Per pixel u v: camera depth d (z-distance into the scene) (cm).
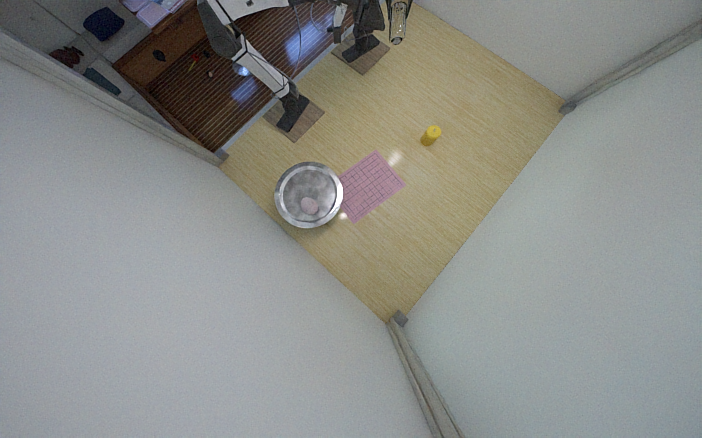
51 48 148.4
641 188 34.8
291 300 33.6
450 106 81.6
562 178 54.1
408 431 26.8
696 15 47.6
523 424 25.6
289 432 15.4
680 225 26.8
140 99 145.0
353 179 77.2
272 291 31.5
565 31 66.1
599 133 54.6
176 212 29.7
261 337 21.6
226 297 22.8
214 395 13.8
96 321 12.2
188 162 55.2
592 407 22.0
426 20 89.2
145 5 117.9
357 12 44.1
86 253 15.1
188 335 15.9
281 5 41.0
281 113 81.9
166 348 14.0
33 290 11.1
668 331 21.4
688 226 26.1
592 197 42.0
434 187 76.1
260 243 44.9
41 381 8.8
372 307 69.6
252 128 82.1
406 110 81.8
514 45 78.6
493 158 77.5
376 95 83.3
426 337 52.7
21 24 132.3
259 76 58.4
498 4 72.3
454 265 66.9
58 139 23.1
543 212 50.8
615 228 33.7
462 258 66.1
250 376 16.9
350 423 20.7
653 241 28.1
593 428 20.9
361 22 46.3
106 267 15.4
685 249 24.8
